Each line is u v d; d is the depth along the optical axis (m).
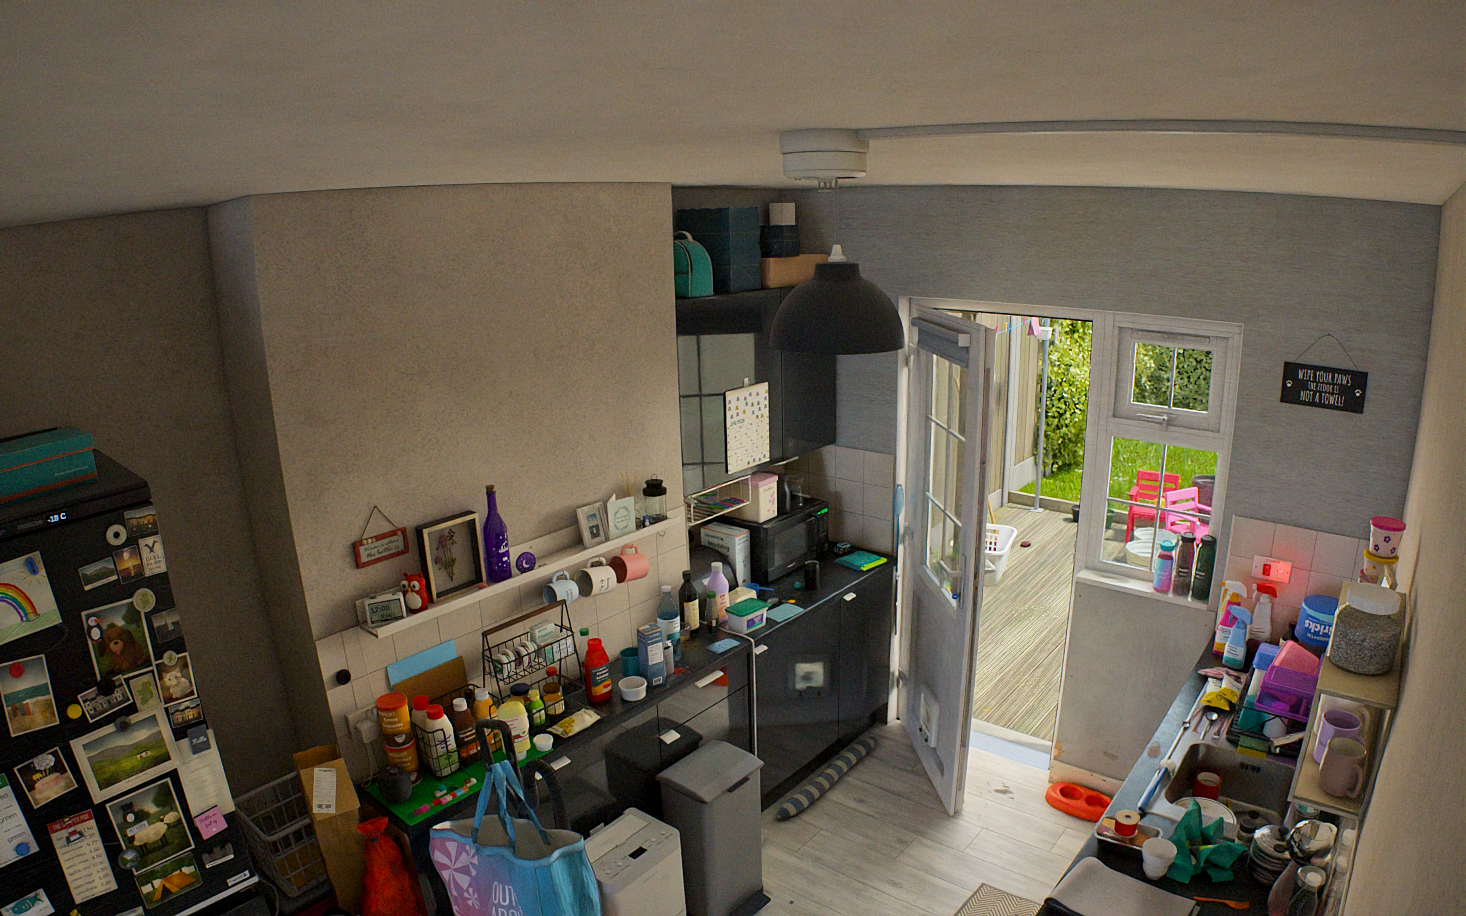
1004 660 5.025
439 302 2.422
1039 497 7.608
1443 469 1.364
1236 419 3.037
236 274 2.078
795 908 3.180
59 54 0.444
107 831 1.562
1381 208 2.537
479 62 0.686
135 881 1.616
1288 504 2.982
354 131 1.043
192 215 2.114
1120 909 1.878
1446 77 0.584
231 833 1.795
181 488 2.228
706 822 2.924
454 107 0.929
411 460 2.443
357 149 1.255
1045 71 0.776
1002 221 3.418
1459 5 0.393
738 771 3.037
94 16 0.387
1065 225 3.263
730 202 3.786
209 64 0.556
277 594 2.388
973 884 3.261
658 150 1.686
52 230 1.831
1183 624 3.334
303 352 2.131
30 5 0.343
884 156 1.946
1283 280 2.810
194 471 2.251
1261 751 2.417
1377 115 0.833
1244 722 2.531
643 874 2.671
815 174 1.376
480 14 0.525
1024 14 0.554
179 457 2.210
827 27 0.615
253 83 0.651
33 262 1.810
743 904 3.135
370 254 2.226
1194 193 2.927
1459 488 1.054
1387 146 1.097
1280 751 2.439
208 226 2.152
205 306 2.196
